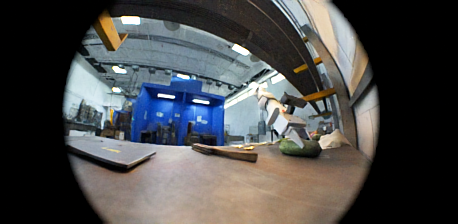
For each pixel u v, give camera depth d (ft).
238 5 0.820
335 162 0.307
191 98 11.230
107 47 0.390
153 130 9.599
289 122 0.765
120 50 10.321
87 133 7.456
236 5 0.824
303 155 0.609
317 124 9.036
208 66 20.635
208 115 13.515
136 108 6.314
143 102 7.588
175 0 0.358
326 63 1.177
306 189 0.209
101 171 0.177
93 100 11.023
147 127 9.281
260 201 0.220
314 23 0.855
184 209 0.180
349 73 0.568
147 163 0.464
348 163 0.218
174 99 11.452
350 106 0.743
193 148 1.213
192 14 0.483
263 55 0.935
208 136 10.729
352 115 0.741
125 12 0.257
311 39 1.372
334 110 2.690
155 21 6.490
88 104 9.022
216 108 12.578
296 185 0.259
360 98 0.436
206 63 19.542
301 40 0.577
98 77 11.256
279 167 0.504
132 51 11.914
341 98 0.960
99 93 12.926
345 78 0.782
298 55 1.564
